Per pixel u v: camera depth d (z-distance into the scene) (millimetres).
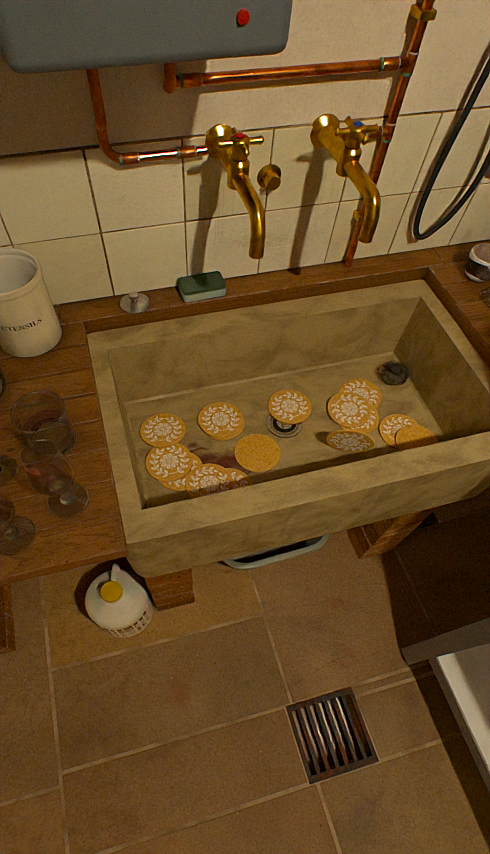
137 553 820
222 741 1336
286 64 718
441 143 892
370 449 1091
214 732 1347
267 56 703
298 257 1044
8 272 870
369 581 1582
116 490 813
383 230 1039
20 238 842
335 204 950
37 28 426
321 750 1331
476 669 1235
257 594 1554
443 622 1520
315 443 1095
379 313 1100
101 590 1278
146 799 1262
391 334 1180
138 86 694
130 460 845
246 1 447
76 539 731
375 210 725
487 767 1128
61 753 1310
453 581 1590
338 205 956
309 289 1057
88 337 991
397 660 1458
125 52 457
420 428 1112
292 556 1467
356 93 780
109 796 1263
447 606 1546
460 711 1195
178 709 1374
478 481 985
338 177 899
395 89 791
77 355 920
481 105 853
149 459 1050
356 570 1601
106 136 716
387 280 1095
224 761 1311
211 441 1090
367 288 1094
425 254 1110
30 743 1320
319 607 1535
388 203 980
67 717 1355
